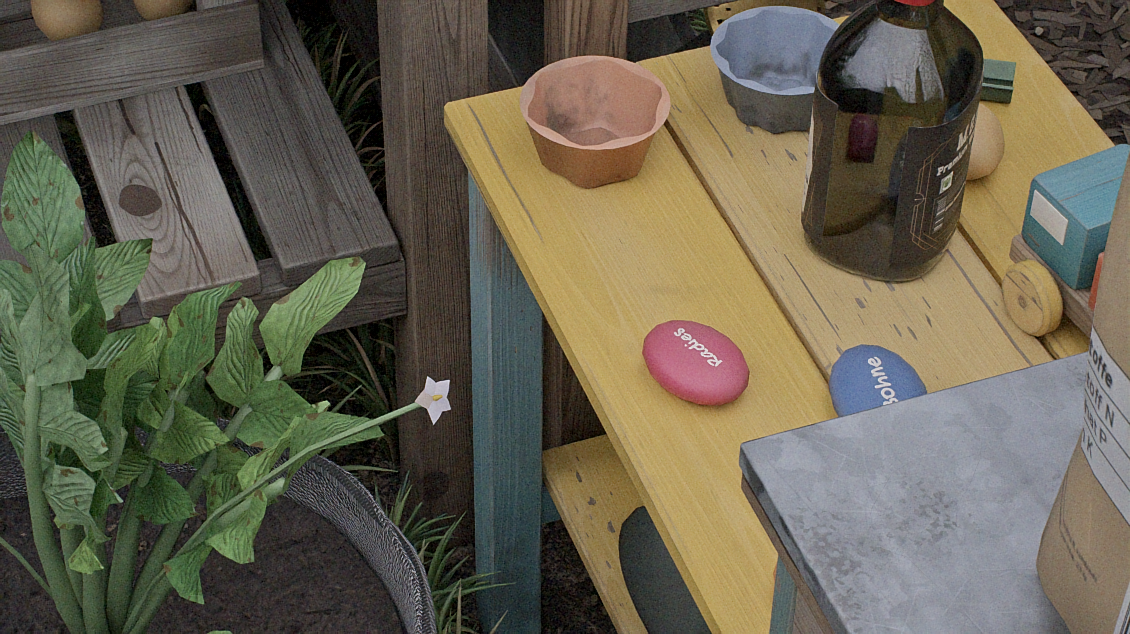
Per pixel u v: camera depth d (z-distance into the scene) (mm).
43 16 1800
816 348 1360
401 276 1702
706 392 1307
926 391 1309
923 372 1344
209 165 1733
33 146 1324
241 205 2148
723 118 1508
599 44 1594
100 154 1741
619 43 1599
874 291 1393
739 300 1386
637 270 1403
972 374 1343
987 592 915
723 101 1521
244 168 1732
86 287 1200
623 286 1393
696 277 1400
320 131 1763
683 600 1625
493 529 1730
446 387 1019
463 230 1676
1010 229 1434
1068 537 886
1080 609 888
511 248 1437
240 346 1249
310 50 2384
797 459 965
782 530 946
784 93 1457
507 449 1677
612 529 1688
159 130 1762
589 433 1853
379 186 2231
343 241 1675
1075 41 2402
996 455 968
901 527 939
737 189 1458
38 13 1803
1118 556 848
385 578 1381
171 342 1223
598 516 1697
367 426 1050
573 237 1424
